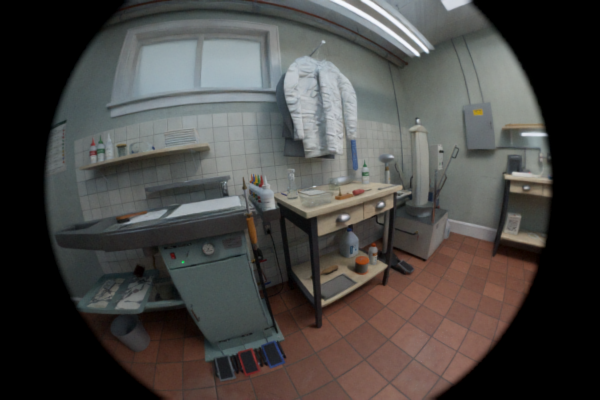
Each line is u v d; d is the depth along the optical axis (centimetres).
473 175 137.1
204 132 100.0
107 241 37.1
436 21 89.5
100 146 57.7
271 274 132.6
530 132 59.8
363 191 92.0
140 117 77.6
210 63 102.1
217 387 40.5
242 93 107.5
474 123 118.6
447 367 31.4
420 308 80.6
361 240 180.5
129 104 70.8
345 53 148.1
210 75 104.0
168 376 37.0
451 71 128.3
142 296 53.7
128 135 74.7
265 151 121.2
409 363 45.3
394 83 192.1
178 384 34.5
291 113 92.4
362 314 91.4
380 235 197.9
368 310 93.7
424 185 144.2
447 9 62.4
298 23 119.8
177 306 95.8
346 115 114.0
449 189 170.3
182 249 56.8
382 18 75.1
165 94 80.7
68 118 42.8
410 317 76.6
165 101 83.6
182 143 80.5
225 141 107.5
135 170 80.0
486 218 122.9
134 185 80.5
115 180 72.8
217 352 63.2
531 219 65.8
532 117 52.8
